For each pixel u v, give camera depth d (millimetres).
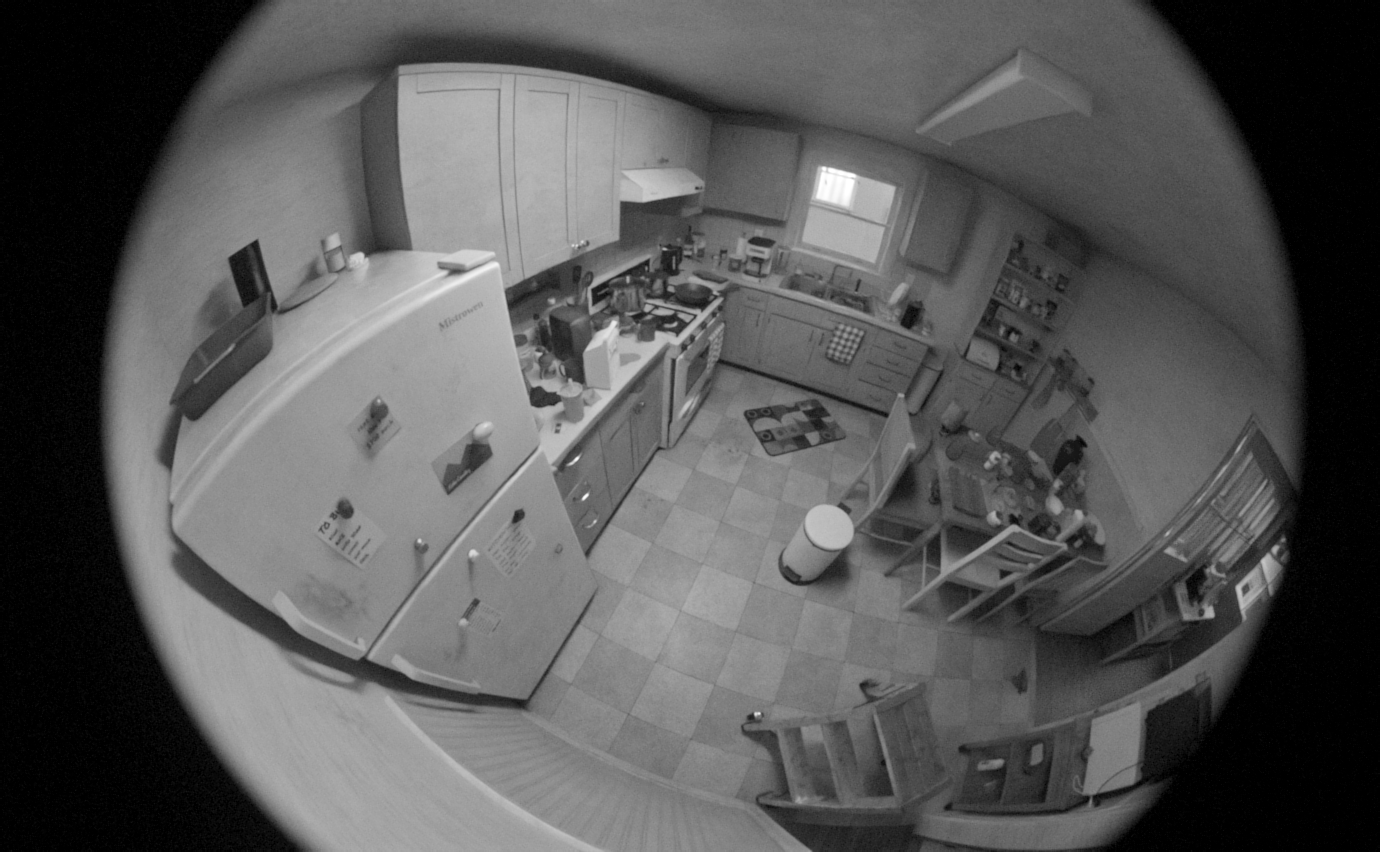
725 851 330
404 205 555
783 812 753
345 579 313
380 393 367
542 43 628
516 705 1015
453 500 567
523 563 864
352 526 335
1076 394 1534
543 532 937
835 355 2647
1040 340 2209
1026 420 2301
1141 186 272
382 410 360
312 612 232
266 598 149
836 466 2441
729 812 650
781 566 1801
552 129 878
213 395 141
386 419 387
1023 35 160
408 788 133
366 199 589
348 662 317
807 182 2454
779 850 355
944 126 840
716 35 656
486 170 741
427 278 449
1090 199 690
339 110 327
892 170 2099
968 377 2530
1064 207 1102
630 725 1083
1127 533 842
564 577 1145
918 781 451
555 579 1079
